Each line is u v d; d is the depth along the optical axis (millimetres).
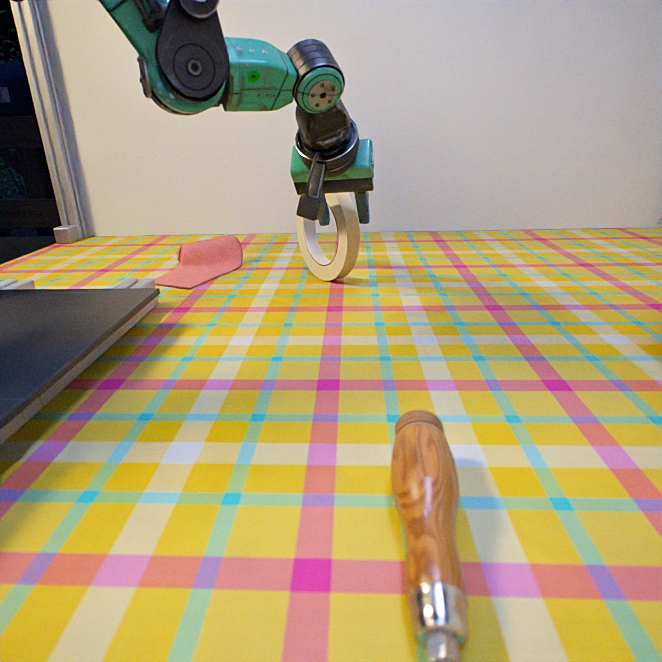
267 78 346
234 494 244
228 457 272
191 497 243
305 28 748
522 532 216
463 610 165
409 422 249
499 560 203
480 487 244
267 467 263
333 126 404
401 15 735
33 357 314
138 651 171
